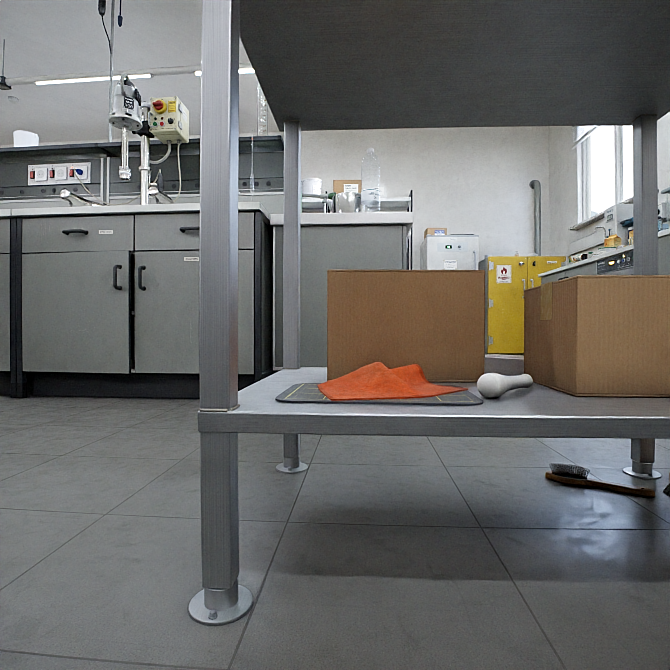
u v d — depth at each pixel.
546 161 5.563
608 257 3.104
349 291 0.760
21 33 3.739
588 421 0.460
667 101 0.888
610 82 0.826
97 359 1.961
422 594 0.533
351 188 5.371
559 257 4.964
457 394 0.598
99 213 1.963
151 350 1.973
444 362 0.759
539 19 0.658
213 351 0.489
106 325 1.953
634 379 0.583
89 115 5.273
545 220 5.575
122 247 1.975
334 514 0.770
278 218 2.091
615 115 0.955
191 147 2.686
